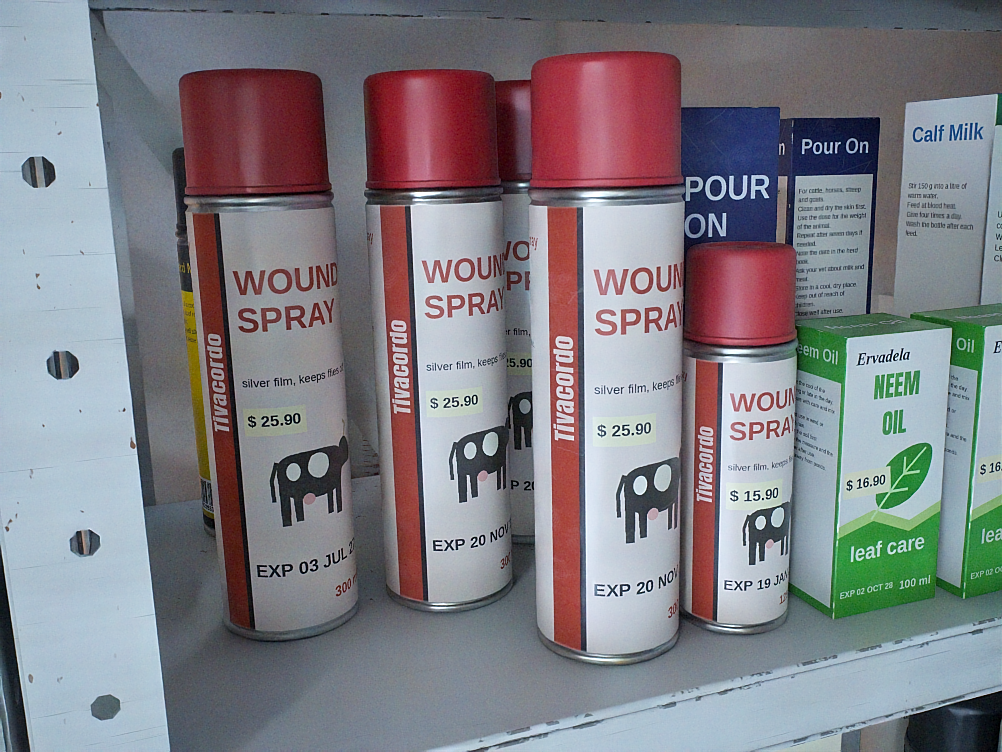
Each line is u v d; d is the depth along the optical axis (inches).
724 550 15.35
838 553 15.79
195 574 18.49
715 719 14.31
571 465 14.28
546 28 70.91
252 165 14.24
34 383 10.14
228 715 13.71
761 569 15.39
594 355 13.78
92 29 19.92
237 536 15.53
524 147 17.84
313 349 15.11
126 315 21.43
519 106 17.69
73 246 10.02
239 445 15.13
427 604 16.68
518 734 13.18
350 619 16.50
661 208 13.52
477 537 16.50
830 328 15.81
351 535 16.43
